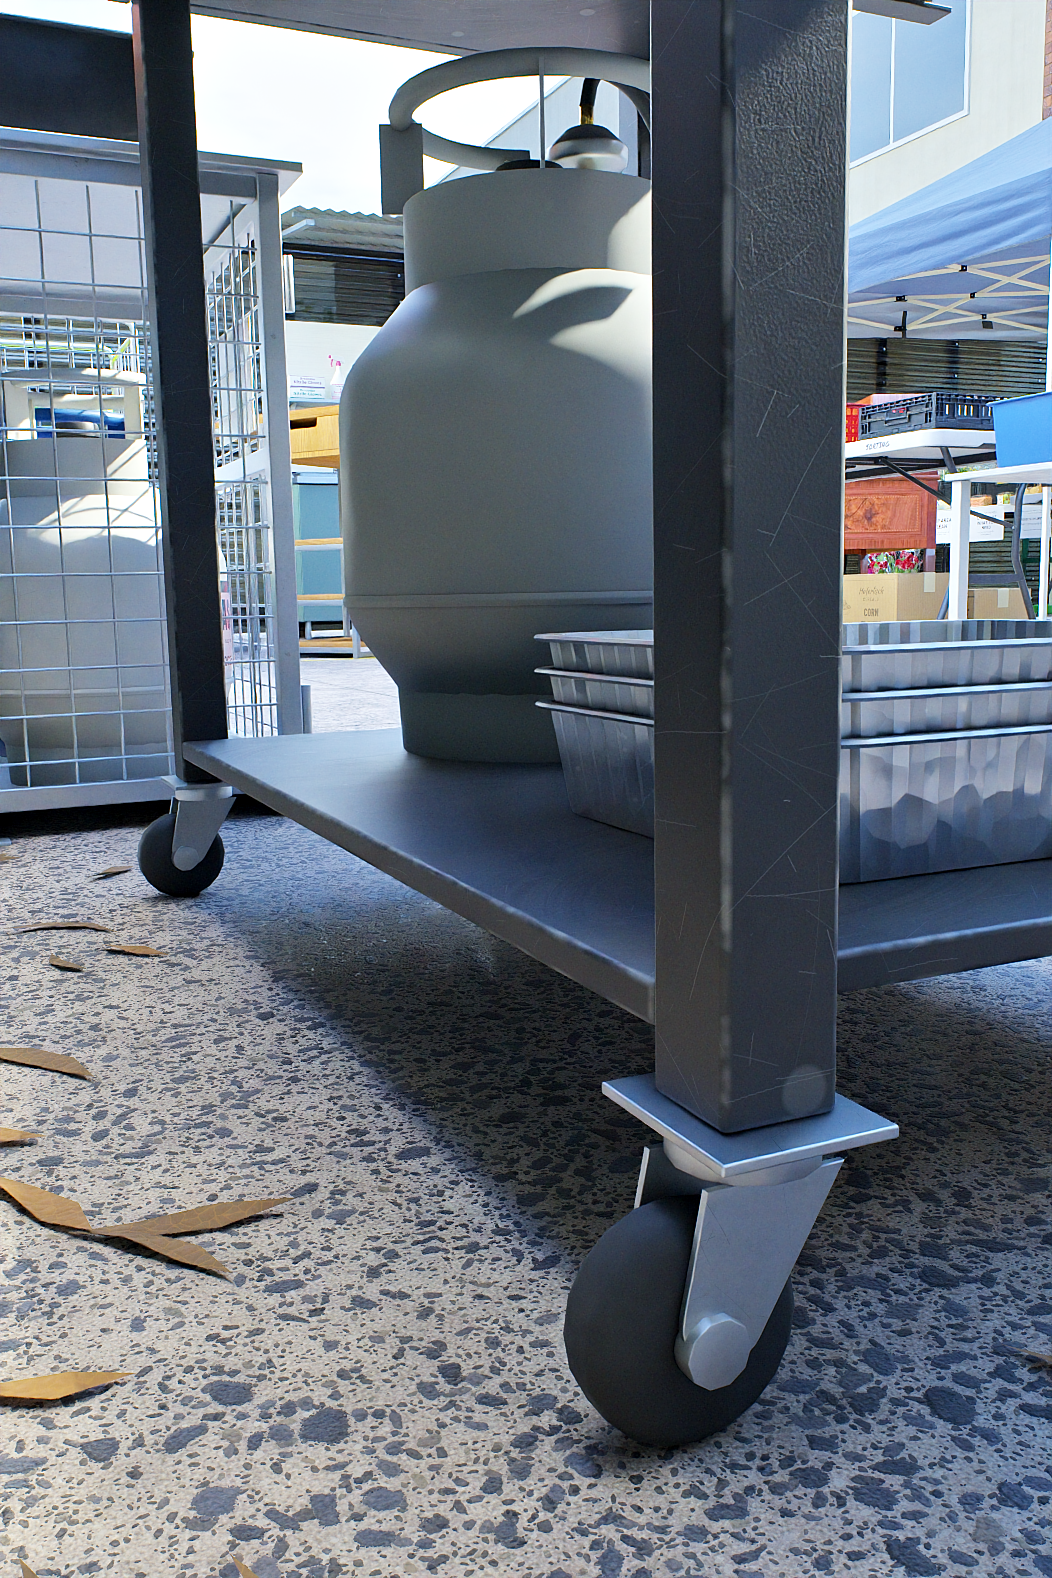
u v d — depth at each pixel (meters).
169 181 1.048
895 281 9.114
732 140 0.335
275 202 1.451
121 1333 0.463
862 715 0.510
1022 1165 0.582
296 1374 0.436
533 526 0.861
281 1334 0.460
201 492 1.088
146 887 1.177
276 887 1.166
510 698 0.919
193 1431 0.408
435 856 0.602
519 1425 0.407
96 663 1.474
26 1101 0.679
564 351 0.850
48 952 0.966
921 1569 0.345
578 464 0.856
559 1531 0.361
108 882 1.201
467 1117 0.647
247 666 4.874
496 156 1.056
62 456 1.487
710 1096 0.377
